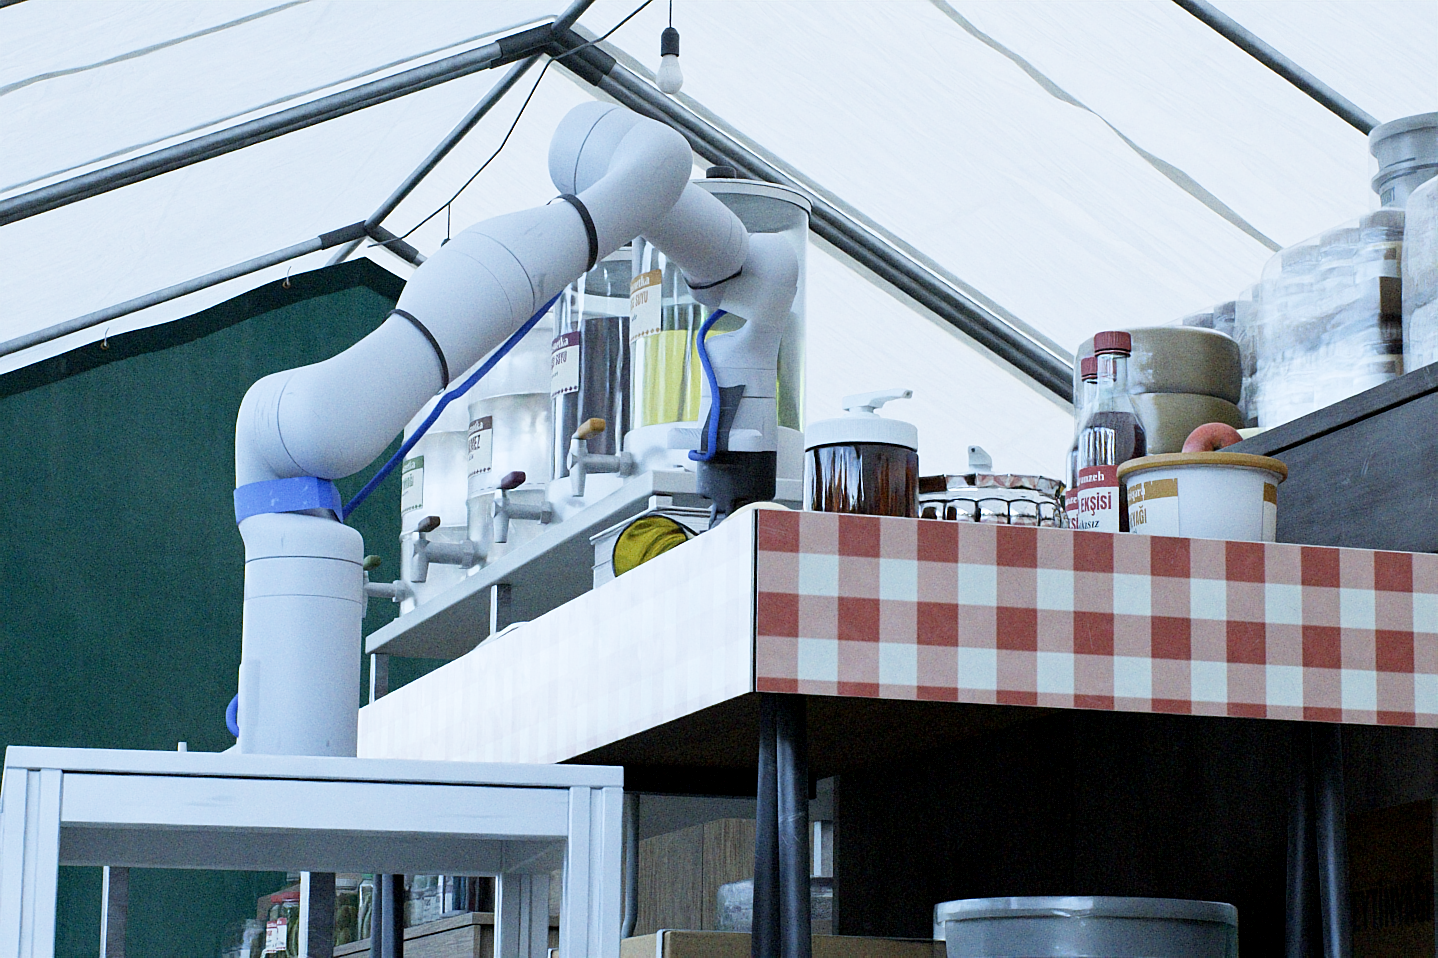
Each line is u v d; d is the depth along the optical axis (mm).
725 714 3896
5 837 2742
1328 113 7682
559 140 3271
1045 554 2940
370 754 4084
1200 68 7769
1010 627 2921
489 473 5617
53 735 10629
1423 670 3021
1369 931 4595
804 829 2957
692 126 9229
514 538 5570
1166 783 4712
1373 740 4807
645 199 3244
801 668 2865
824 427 3025
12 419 10750
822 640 2873
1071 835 4663
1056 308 9192
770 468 3564
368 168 10178
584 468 4893
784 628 2866
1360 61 7423
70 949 10571
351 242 11244
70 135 8061
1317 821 3103
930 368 9899
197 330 10937
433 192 10634
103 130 8124
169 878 10663
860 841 4580
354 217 10999
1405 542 3218
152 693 10746
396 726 3974
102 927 5964
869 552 2896
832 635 2876
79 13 7172
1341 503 3335
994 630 2917
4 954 2728
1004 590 2925
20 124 7650
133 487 10810
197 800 2774
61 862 3107
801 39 8513
